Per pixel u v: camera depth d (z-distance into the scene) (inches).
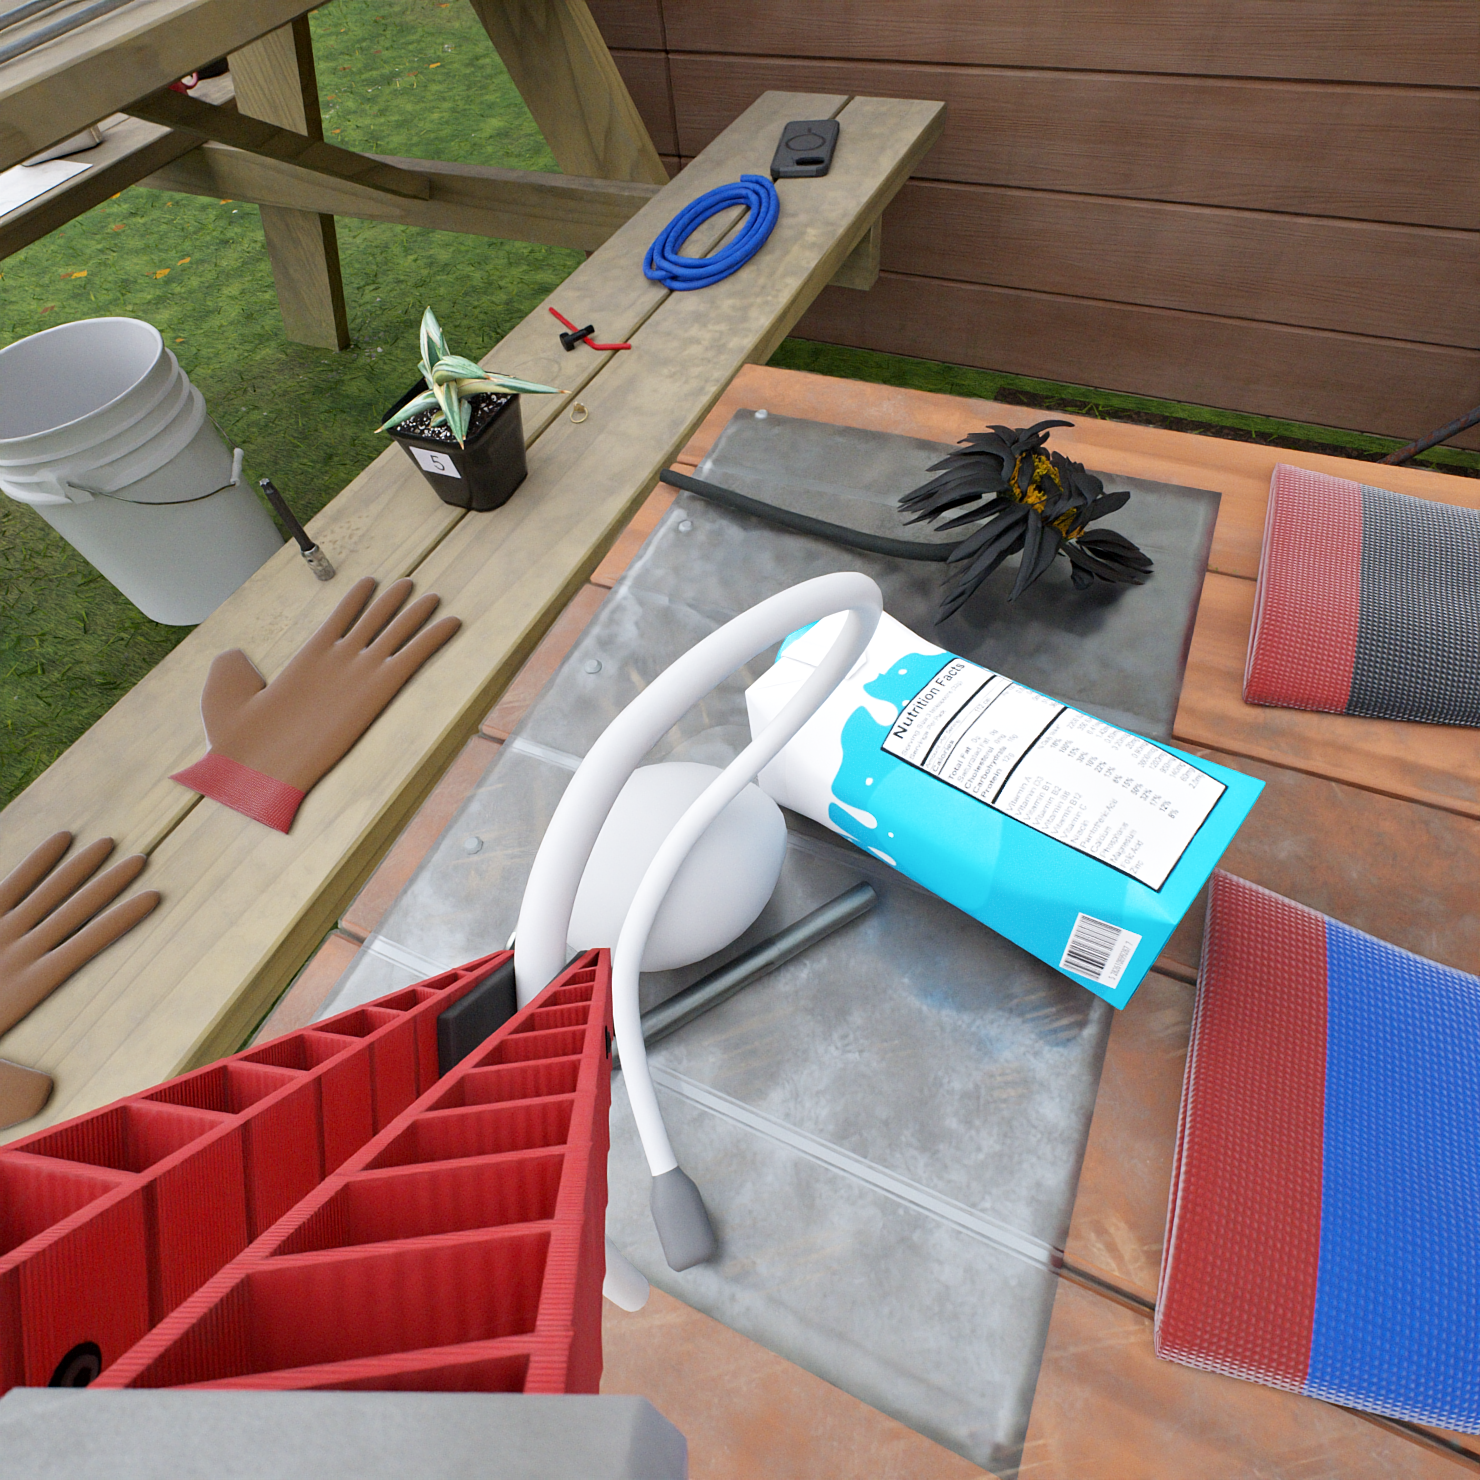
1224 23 41.46
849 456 16.30
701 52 53.10
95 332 48.76
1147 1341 8.23
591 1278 2.05
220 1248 2.34
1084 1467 7.76
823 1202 9.19
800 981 10.59
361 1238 2.06
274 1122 2.61
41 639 55.11
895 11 46.94
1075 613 13.50
